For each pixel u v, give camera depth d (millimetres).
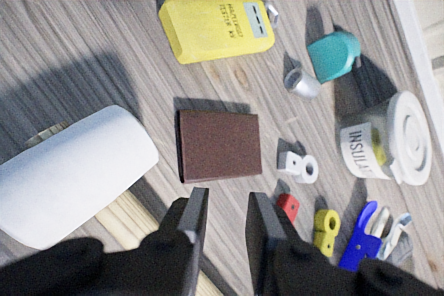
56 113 189
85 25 208
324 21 451
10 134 171
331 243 355
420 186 534
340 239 405
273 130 335
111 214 169
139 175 179
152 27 244
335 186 413
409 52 419
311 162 347
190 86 263
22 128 176
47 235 136
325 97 424
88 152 146
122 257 55
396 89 459
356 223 432
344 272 57
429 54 441
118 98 217
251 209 89
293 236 72
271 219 73
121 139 158
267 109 332
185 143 235
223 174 260
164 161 237
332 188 407
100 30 214
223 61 295
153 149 176
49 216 133
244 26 279
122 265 53
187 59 243
